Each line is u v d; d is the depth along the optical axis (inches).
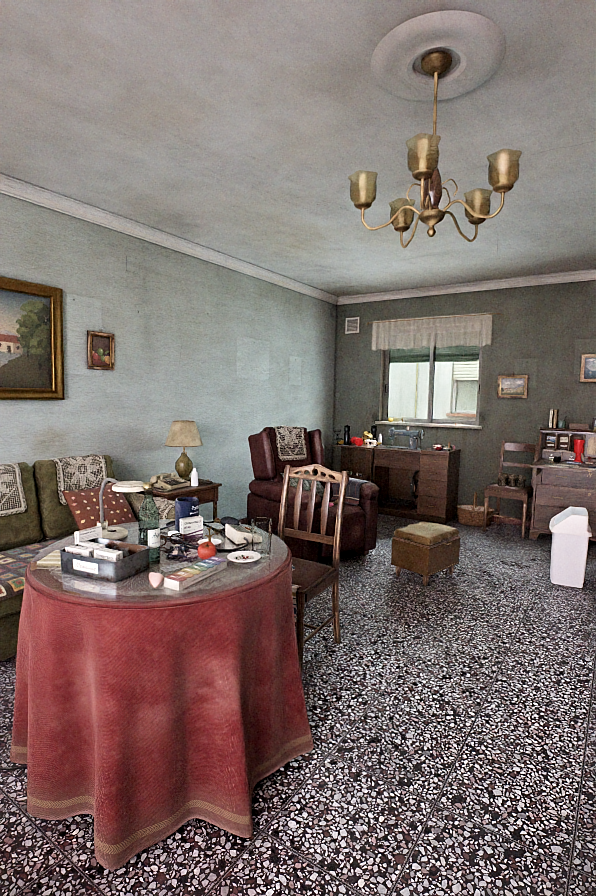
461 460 211.02
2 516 101.39
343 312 239.12
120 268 137.88
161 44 66.43
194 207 126.73
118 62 70.19
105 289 134.41
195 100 79.75
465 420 214.09
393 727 74.29
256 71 72.18
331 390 242.71
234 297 178.78
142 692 51.05
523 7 58.18
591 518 167.82
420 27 61.60
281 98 78.94
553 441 188.96
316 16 60.99
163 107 81.80
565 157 95.30
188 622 52.37
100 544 60.24
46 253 119.78
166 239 149.12
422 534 133.67
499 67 69.63
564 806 59.09
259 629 59.28
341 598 123.23
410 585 132.64
